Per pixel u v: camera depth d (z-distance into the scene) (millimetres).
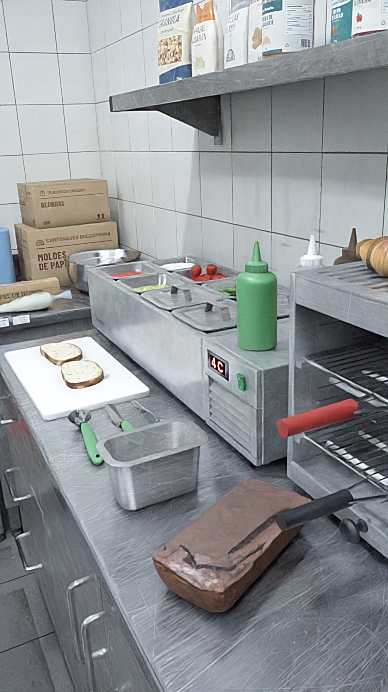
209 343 1085
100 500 967
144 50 2017
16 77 2408
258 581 777
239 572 720
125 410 1284
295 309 866
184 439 1012
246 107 1521
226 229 1735
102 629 953
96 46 2430
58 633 1556
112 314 1601
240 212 1645
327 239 1327
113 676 942
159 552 754
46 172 2568
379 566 795
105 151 2573
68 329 2097
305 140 1332
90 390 1357
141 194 2286
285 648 675
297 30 999
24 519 1827
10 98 2421
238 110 1558
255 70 978
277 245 1510
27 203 2354
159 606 743
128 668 825
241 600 747
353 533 778
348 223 1254
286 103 1369
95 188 2386
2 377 1518
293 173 1394
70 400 1309
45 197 2292
